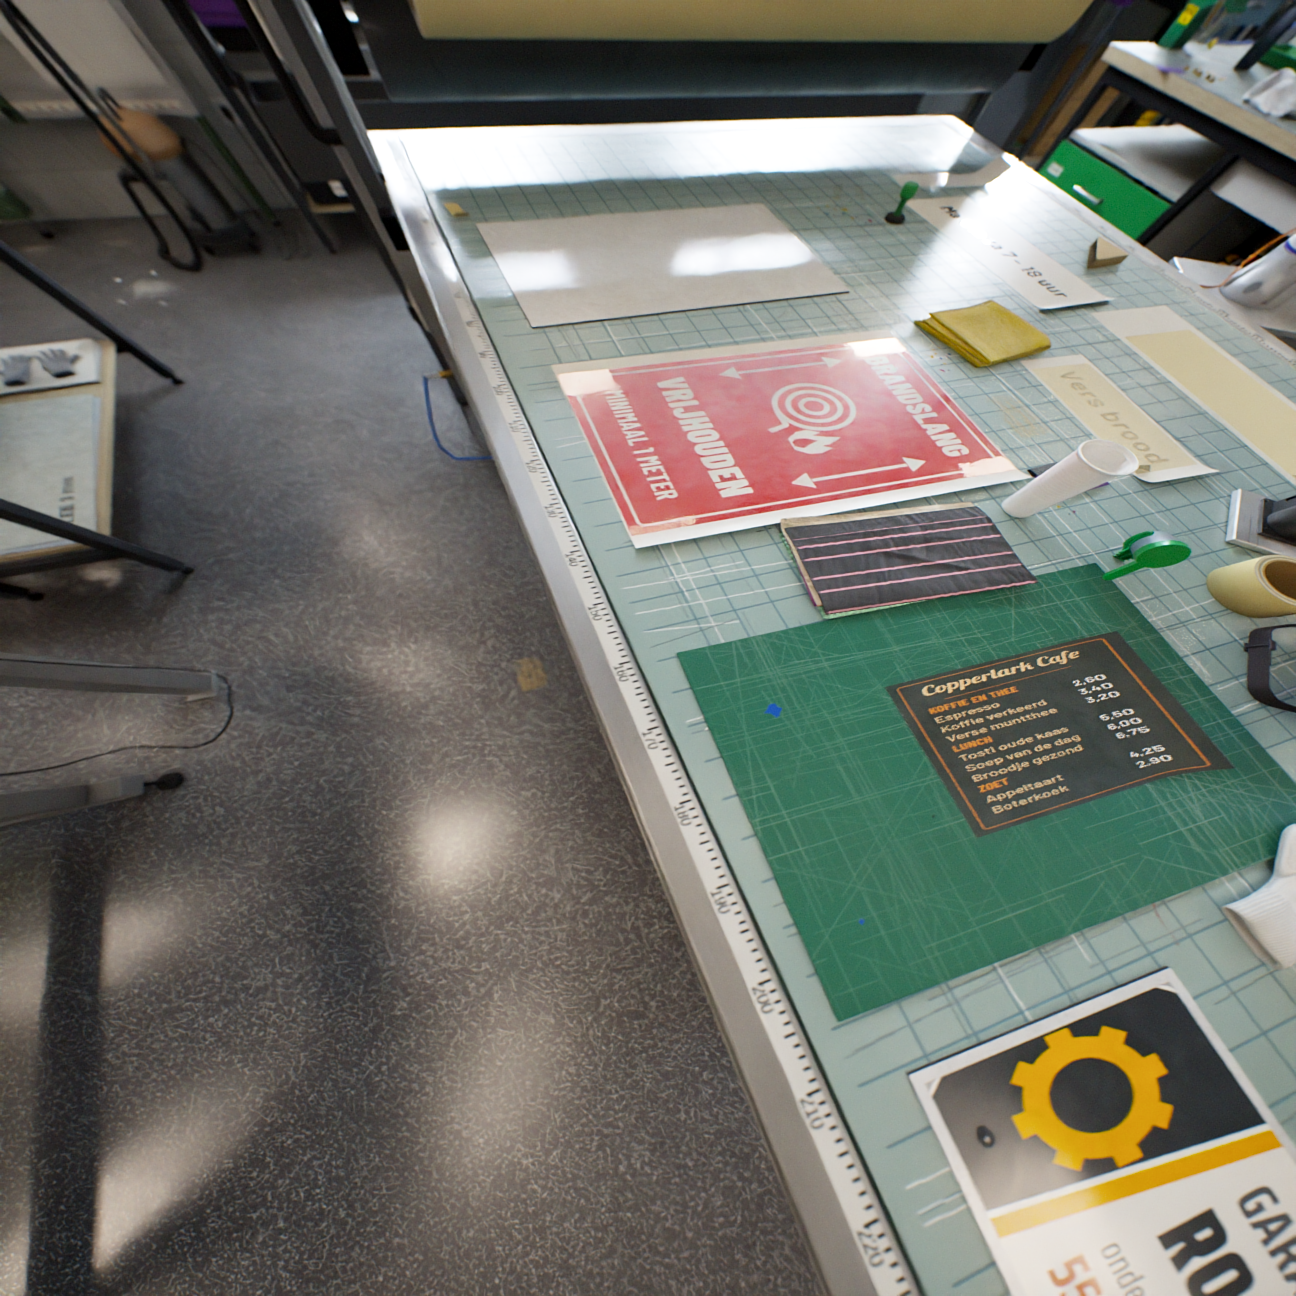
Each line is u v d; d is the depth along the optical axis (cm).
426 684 123.4
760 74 69.1
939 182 79.8
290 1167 84.0
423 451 157.4
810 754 35.8
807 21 57.9
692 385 53.2
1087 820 35.2
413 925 100.7
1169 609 44.5
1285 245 101.3
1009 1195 26.0
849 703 37.8
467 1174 85.2
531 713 122.1
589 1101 90.6
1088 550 46.9
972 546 44.6
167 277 186.4
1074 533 47.8
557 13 51.9
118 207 197.9
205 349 170.6
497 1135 87.7
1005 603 43.1
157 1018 91.3
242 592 130.9
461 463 156.3
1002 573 43.3
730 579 42.4
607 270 61.3
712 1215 85.2
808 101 104.1
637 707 36.7
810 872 32.3
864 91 75.8
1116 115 270.3
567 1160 86.9
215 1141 84.7
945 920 31.6
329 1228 81.2
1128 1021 29.9
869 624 41.1
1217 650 42.9
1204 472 52.2
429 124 91.6
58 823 104.1
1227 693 41.0
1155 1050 29.3
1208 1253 25.6
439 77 60.9
